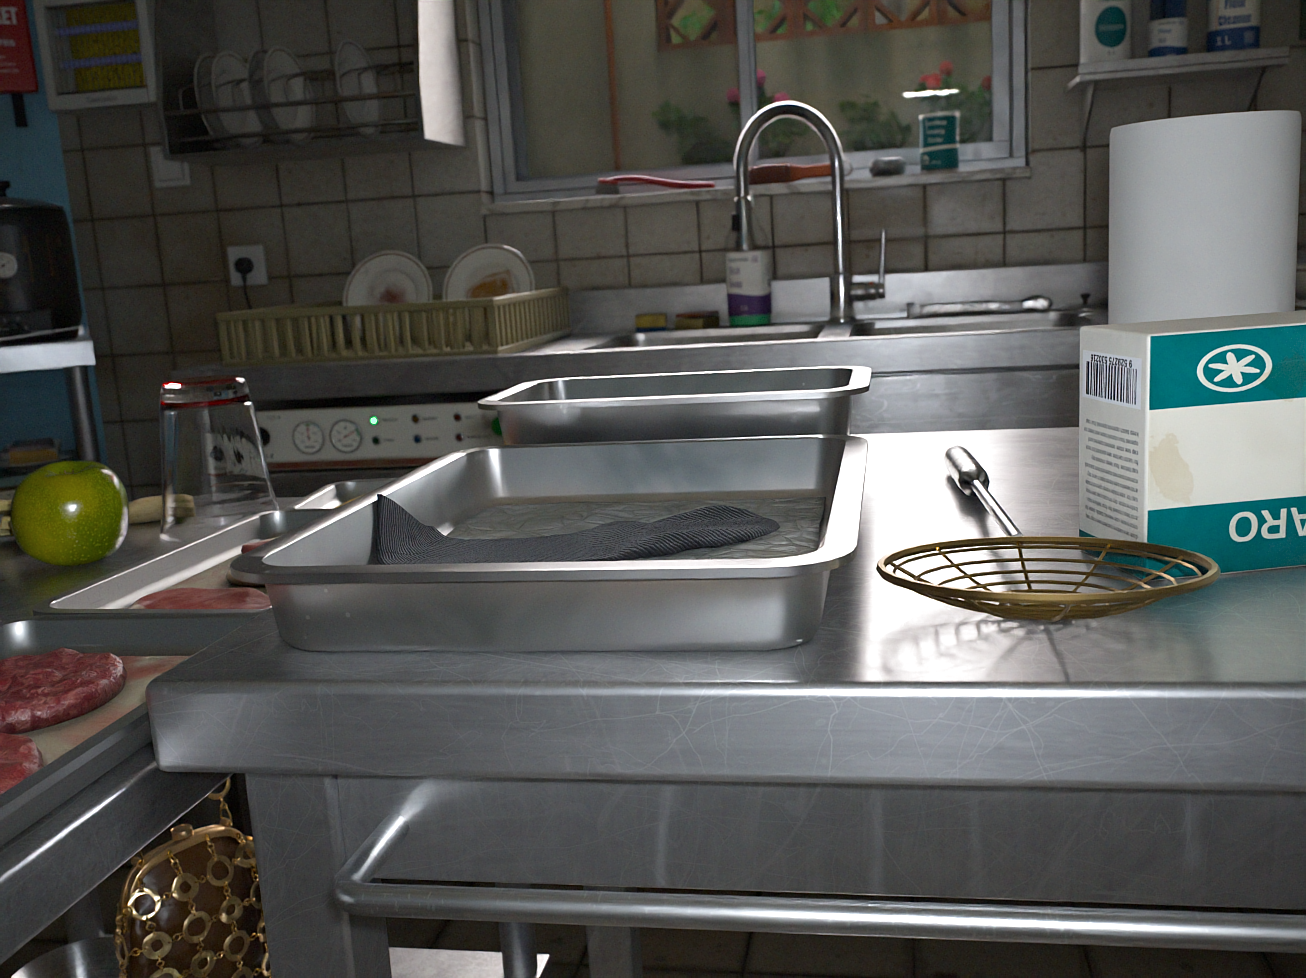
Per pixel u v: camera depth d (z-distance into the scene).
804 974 1.850
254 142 2.570
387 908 0.466
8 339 2.511
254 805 0.538
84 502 0.883
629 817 0.513
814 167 2.515
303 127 2.447
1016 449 0.914
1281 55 2.117
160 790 0.530
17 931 0.443
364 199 2.657
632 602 0.494
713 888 0.513
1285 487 0.558
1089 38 2.229
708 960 1.902
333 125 2.433
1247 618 0.500
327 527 0.596
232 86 2.409
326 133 2.573
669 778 0.475
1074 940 0.421
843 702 0.456
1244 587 0.542
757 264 2.429
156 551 0.941
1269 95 2.312
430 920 2.068
